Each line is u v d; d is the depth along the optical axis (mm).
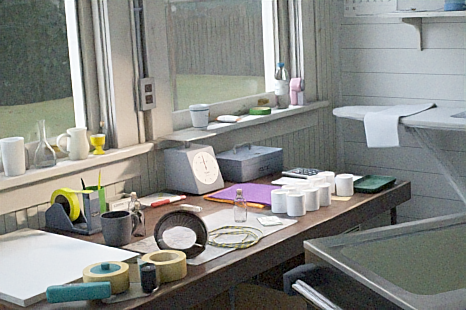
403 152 3667
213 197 2665
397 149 3685
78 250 2155
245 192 2710
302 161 3655
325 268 1553
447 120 3073
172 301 1877
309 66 3598
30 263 2066
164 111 2897
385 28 3604
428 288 1713
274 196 2472
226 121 3154
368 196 2619
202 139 3077
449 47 3420
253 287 2614
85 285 1799
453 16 3381
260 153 2996
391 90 3646
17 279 1949
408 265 1683
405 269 1682
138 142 2809
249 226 2344
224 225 2368
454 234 1714
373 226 3852
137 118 2796
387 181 2795
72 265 2033
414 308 1258
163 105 2891
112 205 2573
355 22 3700
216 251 2130
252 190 2733
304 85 3522
